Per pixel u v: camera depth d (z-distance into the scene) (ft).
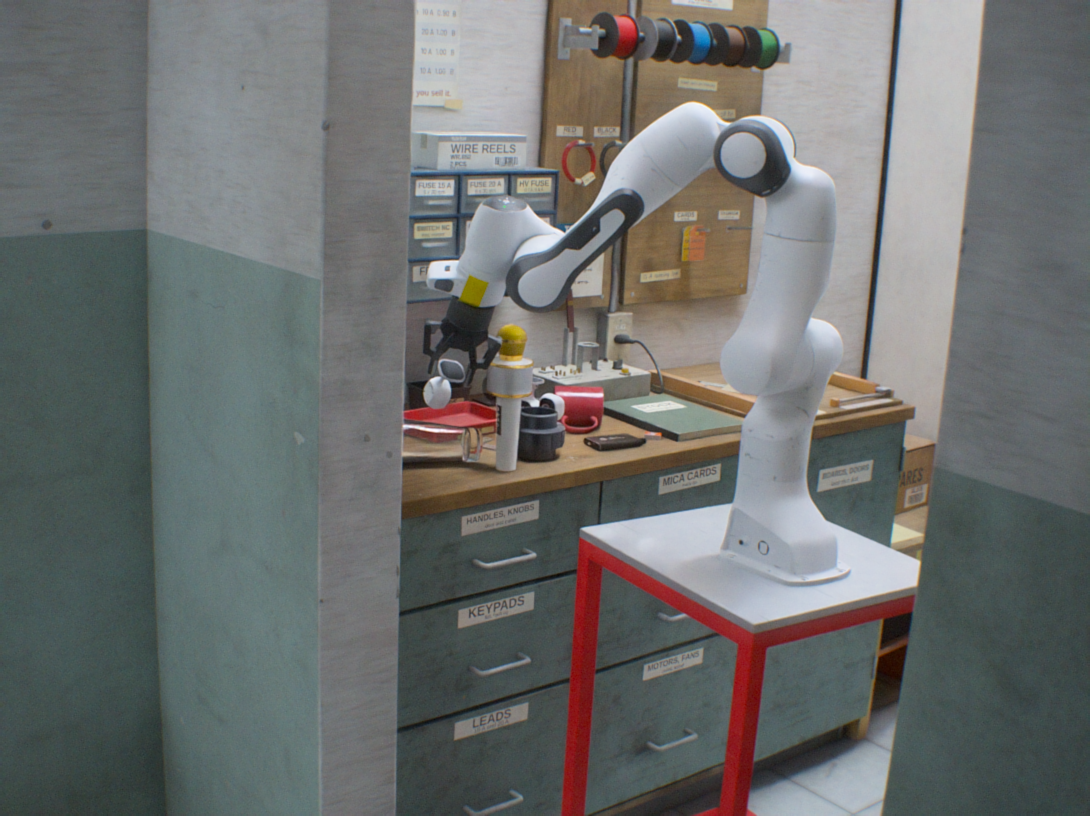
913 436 11.856
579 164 9.838
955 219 11.602
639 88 10.021
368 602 7.005
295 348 6.674
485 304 7.347
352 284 6.499
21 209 7.486
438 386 7.759
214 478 7.633
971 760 3.783
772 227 6.718
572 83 9.623
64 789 8.494
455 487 7.658
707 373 10.869
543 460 8.254
